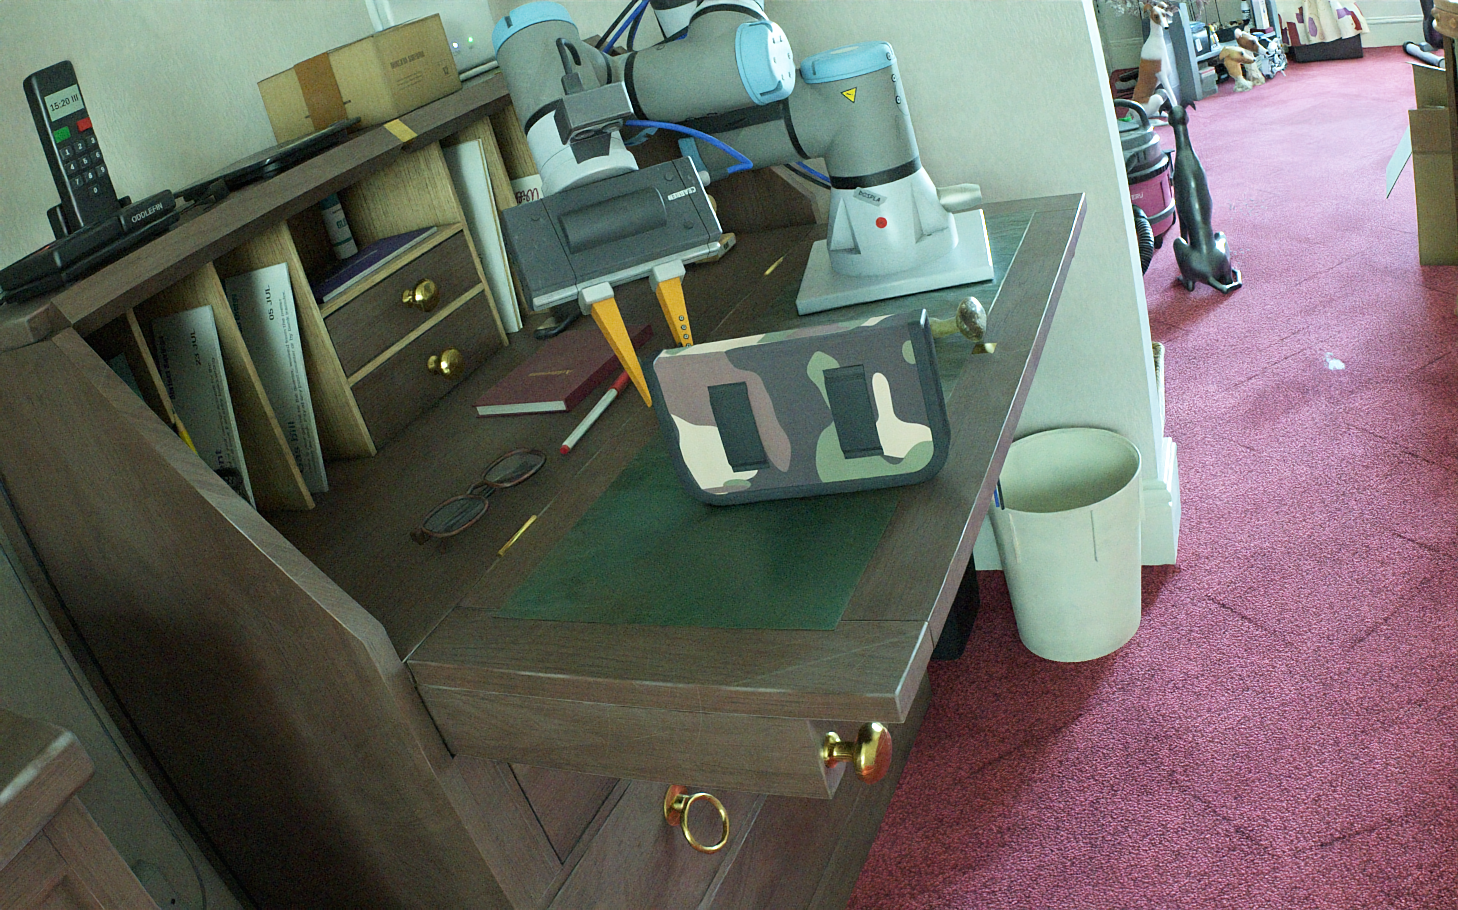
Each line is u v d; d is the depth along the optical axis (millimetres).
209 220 790
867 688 543
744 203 1342
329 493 975
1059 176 1518
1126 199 1555
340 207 1163
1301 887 1087
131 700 869
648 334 1099
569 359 1070
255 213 822
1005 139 1524
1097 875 1225
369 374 1028
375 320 1037
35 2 879
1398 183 2964
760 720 579
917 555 636
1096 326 1605
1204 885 1150
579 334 1132
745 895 1069
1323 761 1245
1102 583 1523
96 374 657
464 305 1156
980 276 994
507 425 1000
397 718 680
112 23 969
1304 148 3492
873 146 1004
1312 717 1321
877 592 615
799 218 1323
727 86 796
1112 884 1204
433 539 829
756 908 1088
